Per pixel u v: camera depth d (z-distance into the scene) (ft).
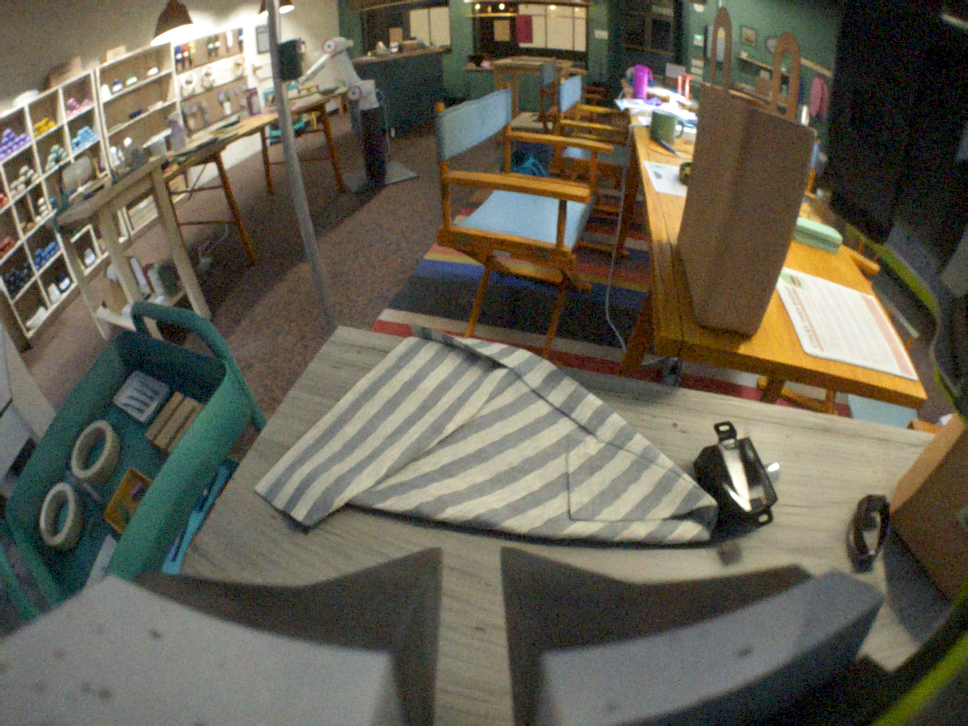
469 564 0.940
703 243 1.436
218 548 0.922
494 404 1.294
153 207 9.342
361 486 1.039
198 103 10.202
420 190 8.932
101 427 1.306
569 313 5.560
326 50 7.058
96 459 1.263
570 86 5.947
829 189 11.898
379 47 12.430
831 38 8.559
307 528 1.000
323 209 8.530
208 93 10.420
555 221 4.509
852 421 1.137
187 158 4.827
